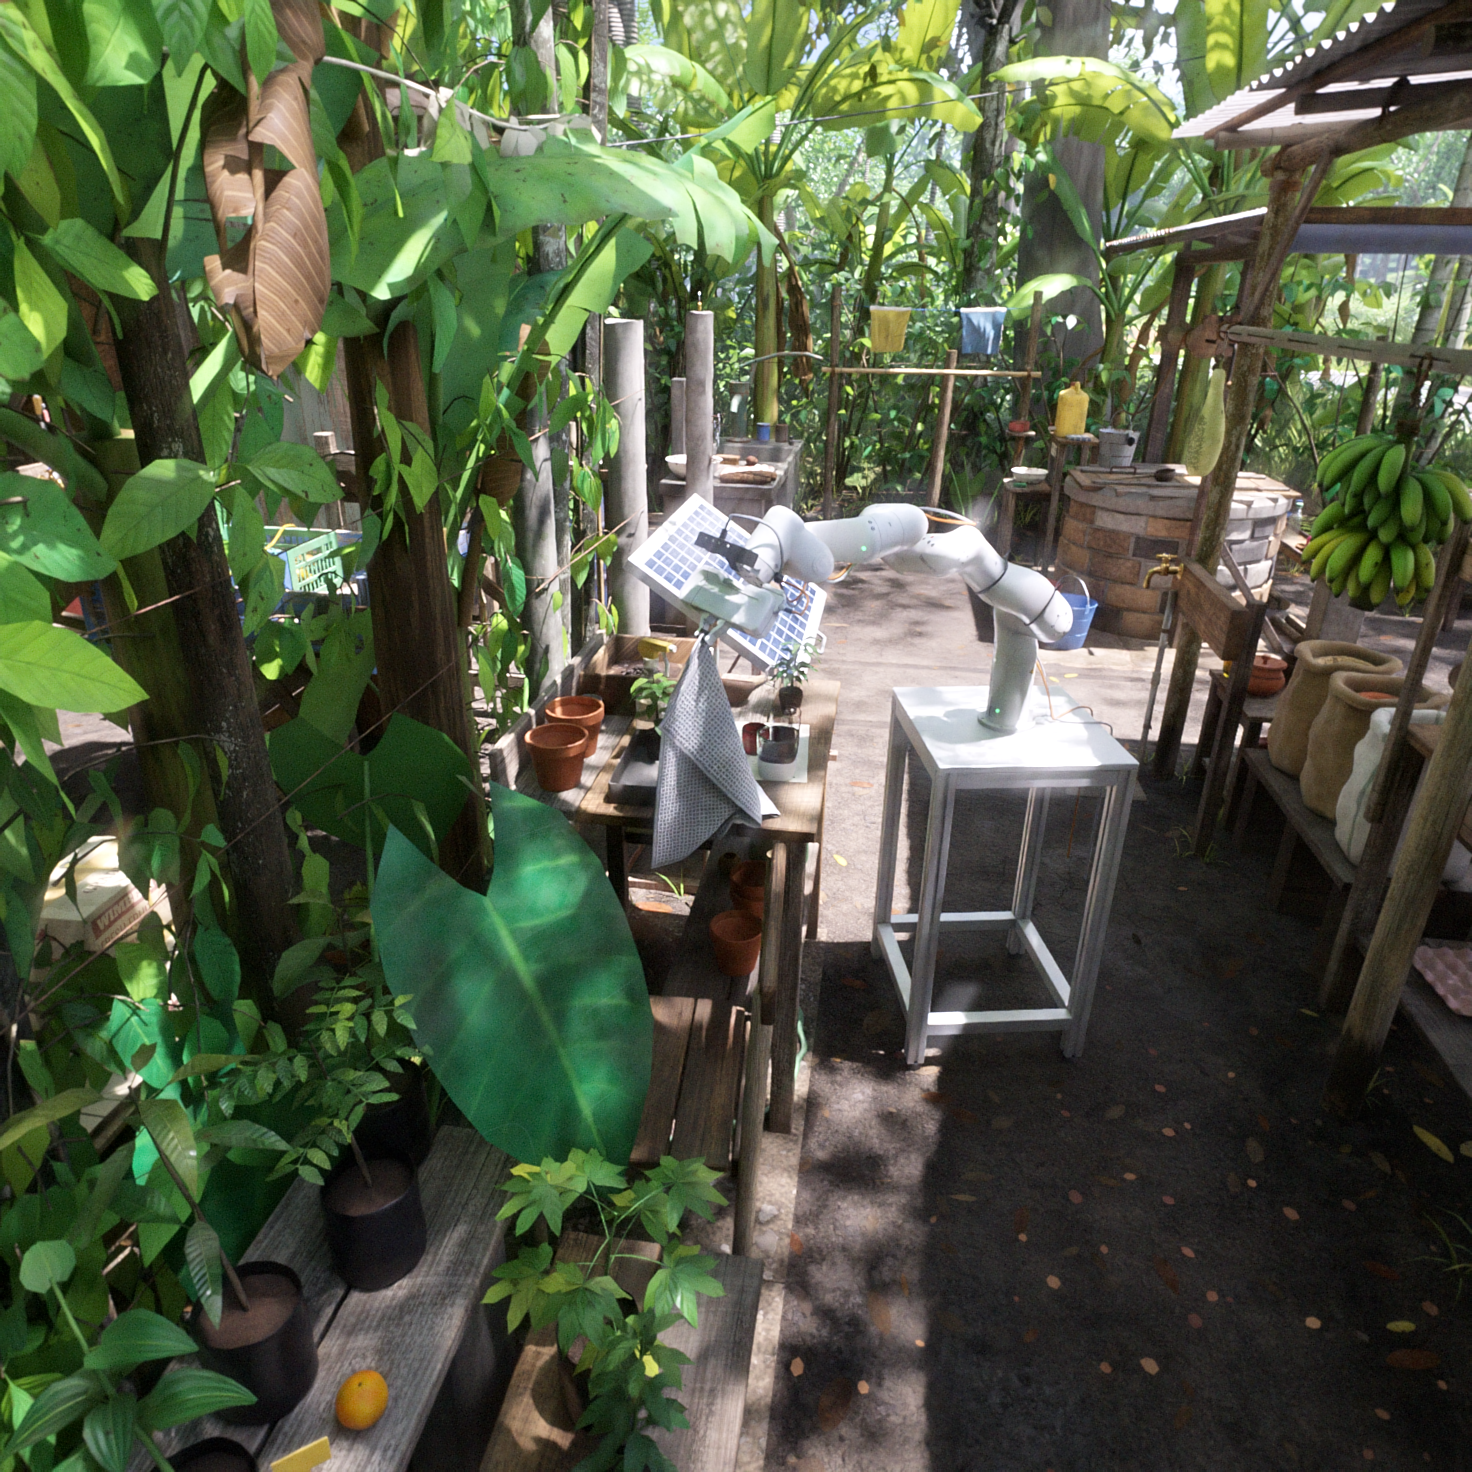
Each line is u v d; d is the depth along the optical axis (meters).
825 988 2.675
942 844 2.145
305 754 1.902
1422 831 1.990
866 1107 2.288
